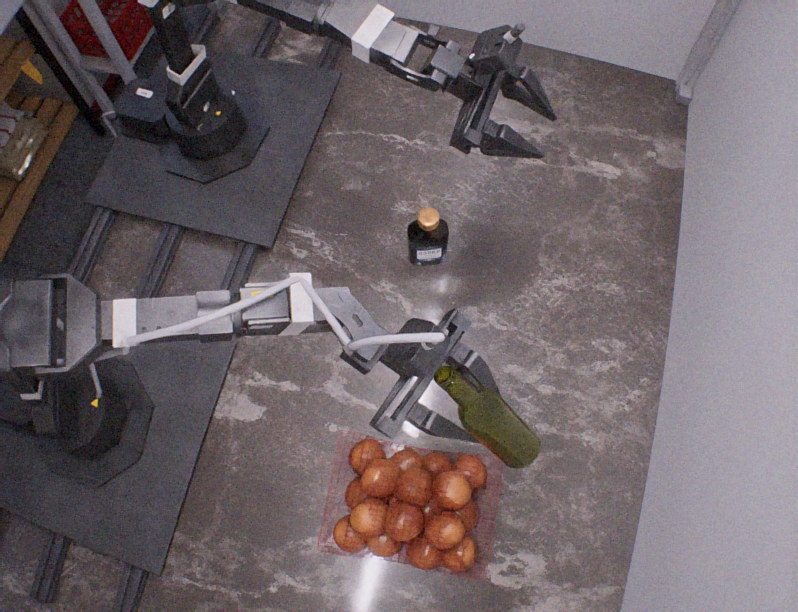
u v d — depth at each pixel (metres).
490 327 1.022
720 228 0.877
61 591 0.859
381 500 0.854
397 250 1.071
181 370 0.957
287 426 0.963
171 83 0.937
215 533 0.901
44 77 1.839
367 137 1.154
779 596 0.472
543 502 0.921
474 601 0.868
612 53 1.199
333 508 0.918
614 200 1.108
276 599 0.867
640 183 1.121
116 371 0.946
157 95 1.087
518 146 0.739
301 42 1.242
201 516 0.910
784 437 0.553
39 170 1.781
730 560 0.585
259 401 0.977
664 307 1.034
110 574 0.873
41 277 0.573
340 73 1.166
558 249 1.072
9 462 0.897
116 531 0.864
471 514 0.870
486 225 1.088
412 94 1.191
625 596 0.858
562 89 1.198
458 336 0.672
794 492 0.506
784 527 0.504
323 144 1.149
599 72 1.216
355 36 0.699
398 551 0.864
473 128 0.737
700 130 1.075
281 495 0.924
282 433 0.959
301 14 0.701
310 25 0.706
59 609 0.848
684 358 0.909
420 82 0.724
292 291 0.611
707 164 0.998
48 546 0.856
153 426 0.924
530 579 0.879
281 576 0.880
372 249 1.072
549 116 0.791
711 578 0.613
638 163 1.137
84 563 0.877
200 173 1.076
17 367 0.533
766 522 0.539
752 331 0.691
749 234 0.762
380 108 1.178
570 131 1.161
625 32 1.137
